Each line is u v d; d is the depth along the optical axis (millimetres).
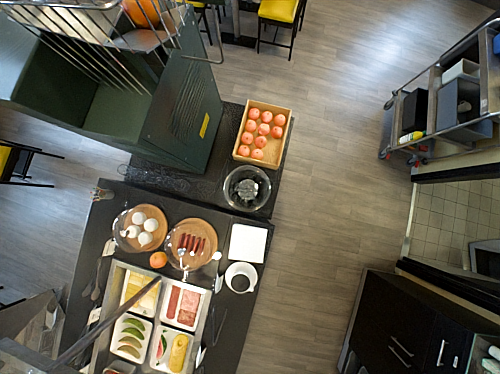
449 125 984
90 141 1660
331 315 1486
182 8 267
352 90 1704
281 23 1348
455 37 1786
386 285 1183
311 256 1543
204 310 654
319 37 1770
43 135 1672
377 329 1132
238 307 665
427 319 839
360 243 1551
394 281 1207
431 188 1599
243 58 1742
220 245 690
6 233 1565
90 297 667
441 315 780
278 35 1772
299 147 1642
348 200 1591
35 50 224
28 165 1472
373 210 1581
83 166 1634
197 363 598
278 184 874
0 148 1184
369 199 1591
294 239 1559
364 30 1784
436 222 1565
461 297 952
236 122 906
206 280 676
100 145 1655
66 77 279
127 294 731
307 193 1599
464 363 618
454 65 1037
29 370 241
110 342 713
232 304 666
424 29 1793
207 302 657
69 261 1538
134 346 698
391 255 1537
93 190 1609
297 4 1317
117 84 345
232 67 1731
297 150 1639
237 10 1411
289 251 1549
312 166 1624
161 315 725
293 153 1637
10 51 221
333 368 1433
